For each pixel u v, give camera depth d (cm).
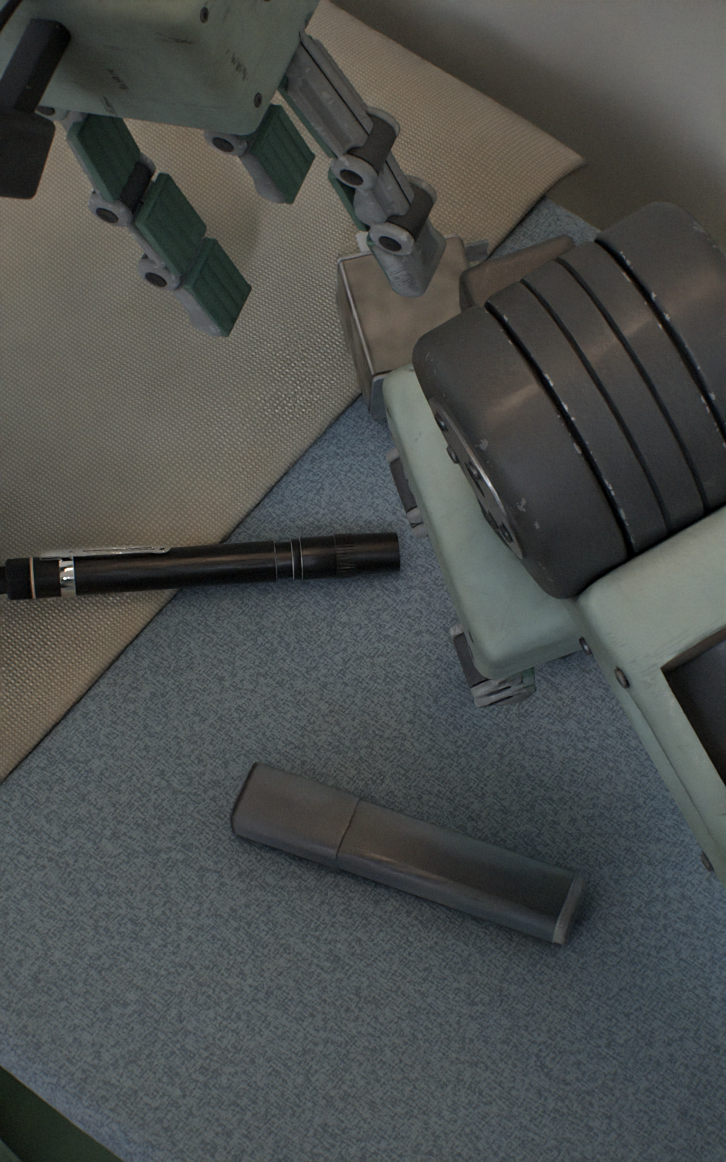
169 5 89.5
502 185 117.0
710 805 72.7
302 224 116.7
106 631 109.3
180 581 108.8
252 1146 100.9
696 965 103.1
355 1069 101.9
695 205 121.8
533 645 81.7
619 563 72.7
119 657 109.0
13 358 114.5
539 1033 102.2
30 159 91.5
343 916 104.3
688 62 115.0
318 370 113.8
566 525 70.8
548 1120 100.9
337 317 114.8
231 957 103.8
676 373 70.3
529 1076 101.6
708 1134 100.5
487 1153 100.5
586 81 120.5
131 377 113.9
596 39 117.9
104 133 100.0
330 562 108.9
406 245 102.1
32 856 105.7
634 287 70.9
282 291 115.4
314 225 116.7
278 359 114.0
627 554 72.5
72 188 117.8
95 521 111.2
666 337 70.4
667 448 70.7
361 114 98.6
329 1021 102.7
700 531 72.3
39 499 111.7
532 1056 101.9
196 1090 101.8
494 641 81.5
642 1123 100.8
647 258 71.2
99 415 113.2
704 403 70.6
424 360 72.1
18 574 108.3
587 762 106.6
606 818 105.6
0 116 90.2
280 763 107.0
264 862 105.3
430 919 104.2
